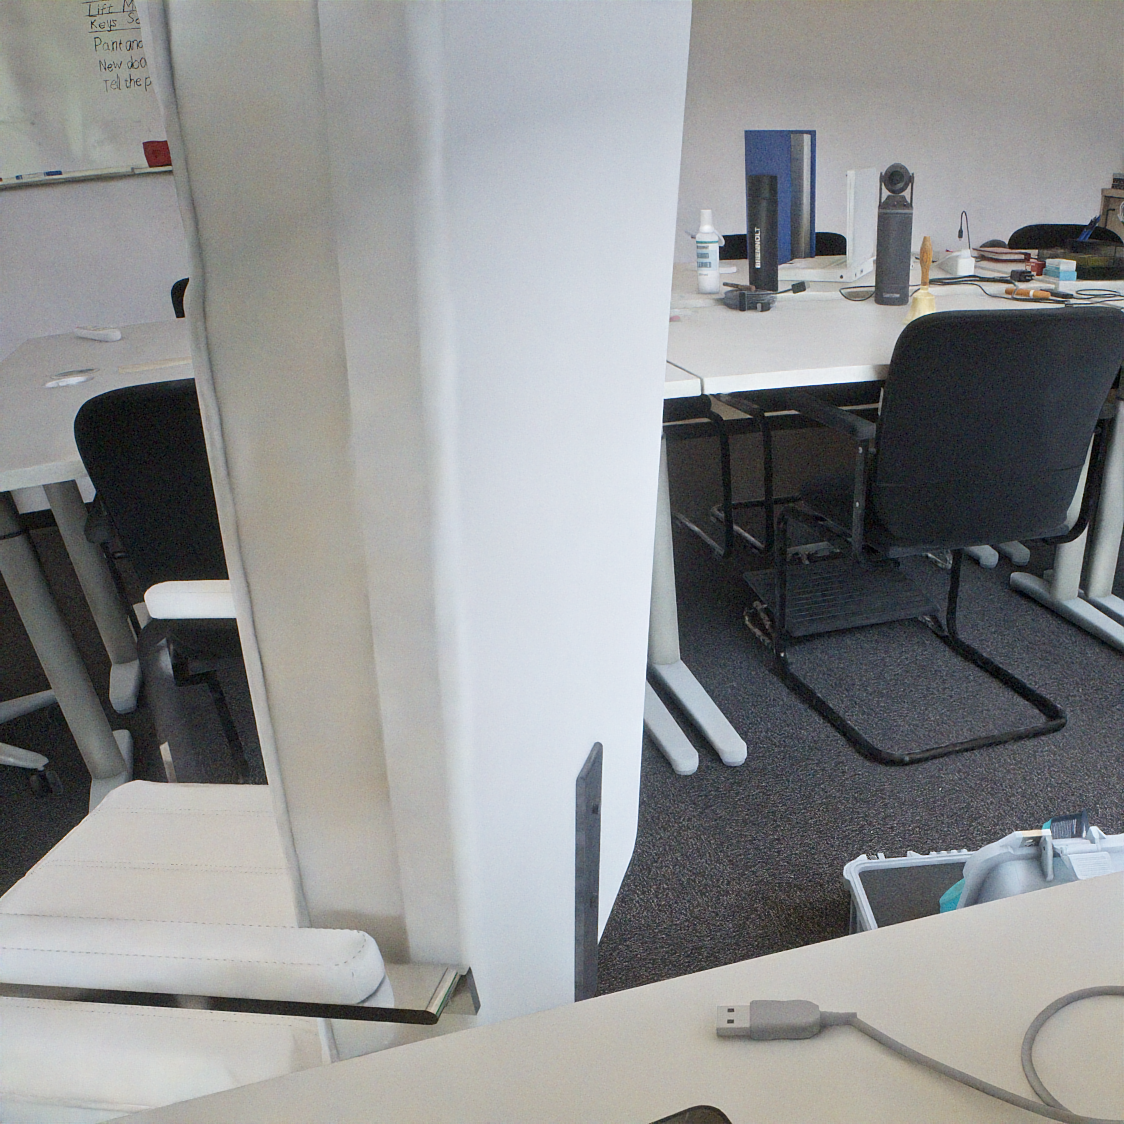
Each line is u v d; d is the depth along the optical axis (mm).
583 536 718
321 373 446
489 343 471
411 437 451
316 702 567
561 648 718
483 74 396
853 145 3707
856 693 2407
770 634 2548
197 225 415
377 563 491
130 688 2390
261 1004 632
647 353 799
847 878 1579
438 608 505
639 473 859
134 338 2248
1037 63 3720
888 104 3653
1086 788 2097
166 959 616
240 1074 825
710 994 404
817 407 1854
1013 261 2811
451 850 603
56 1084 834
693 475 3784
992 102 3762
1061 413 1823
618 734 987
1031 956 421
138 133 2944
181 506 1388
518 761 664
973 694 2409
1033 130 3875
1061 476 1945
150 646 1128
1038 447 1858
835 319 2094
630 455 812
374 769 584
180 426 1294
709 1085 369
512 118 436
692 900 1811
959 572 2494
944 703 2372
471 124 397
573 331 596
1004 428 1793
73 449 1396
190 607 1082
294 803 615
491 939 676
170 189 3079
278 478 485
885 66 3567
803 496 2115
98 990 637
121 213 3070
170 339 2201
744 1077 372
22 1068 840
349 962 612
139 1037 854
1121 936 431
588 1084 369
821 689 2422
